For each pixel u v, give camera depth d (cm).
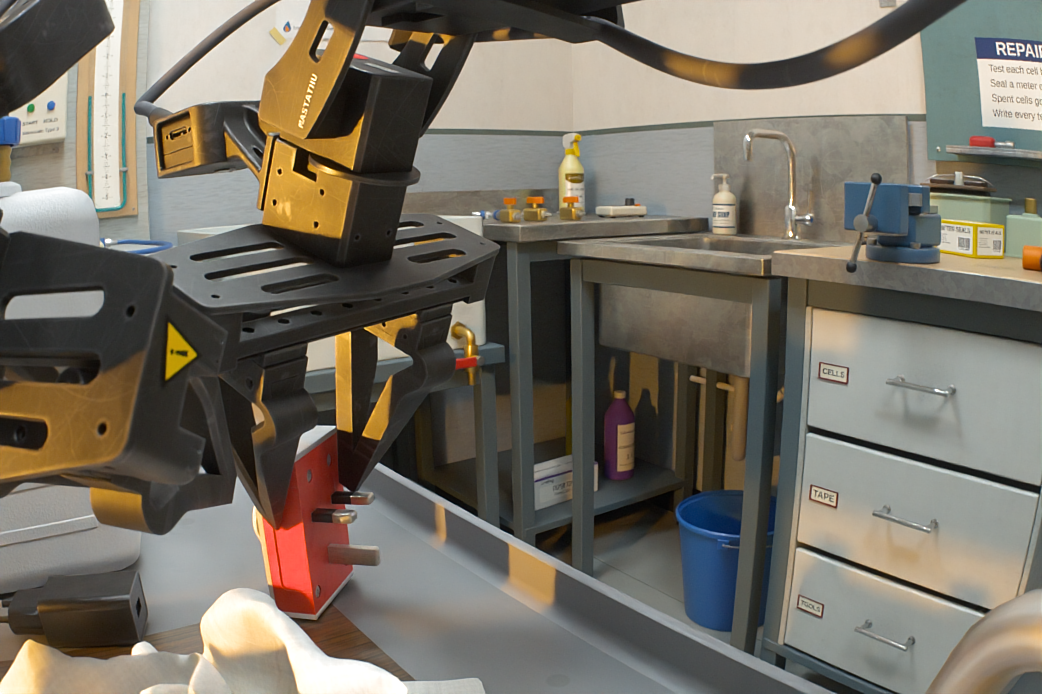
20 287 16.7
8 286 16.9
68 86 169.9
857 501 126.9
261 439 27.2
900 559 120.3
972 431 107.6
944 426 111.8
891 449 151.8
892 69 166.7
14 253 17.3
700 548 175.1
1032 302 93.9
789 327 135.1
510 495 227.1
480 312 191.5
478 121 245.1
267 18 202.7
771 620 145.3
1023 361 99.1
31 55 16.4
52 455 14.7
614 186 253.3
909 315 115.6
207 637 27.4
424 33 28.7
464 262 31.8
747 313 152.8
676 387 242.7
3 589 32.0
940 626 113.7
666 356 172.8
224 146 30.4
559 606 33.7
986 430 105.5
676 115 226.9
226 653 26.4
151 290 15.4
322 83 24.9
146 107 34.8
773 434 151.3
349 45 23.9
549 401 277.1
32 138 160.7
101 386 14.9
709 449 225.5
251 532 42.5
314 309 28.1
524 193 255.0
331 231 27.9
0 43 15.5
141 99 35.5
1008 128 141.3
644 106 236.9
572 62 260.9
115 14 171.9
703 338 163.2
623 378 262.2
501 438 268.1
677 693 27.6
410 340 32.8
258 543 41.1
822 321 129.2
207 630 27.3
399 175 27.8
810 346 132.1
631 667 29.5
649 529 237.3
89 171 174.9
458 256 32.3
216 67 197.5
